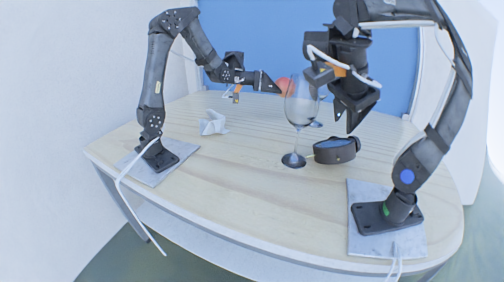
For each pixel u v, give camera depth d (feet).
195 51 1.548
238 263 2.073
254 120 2.308
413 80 2.074
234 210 1.071
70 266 1.679
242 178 1.337
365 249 0.717
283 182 1.282
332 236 0.856
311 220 0.971
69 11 1.118
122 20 2.301
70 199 2.044
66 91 1.775
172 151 1.639
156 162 1.426
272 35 2.845
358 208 0.963
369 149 1.622
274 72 3.203
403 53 1.956
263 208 1.079
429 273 0.608
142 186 1.249
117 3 2.009
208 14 3.046
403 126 2.160
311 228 0.922
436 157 0.500
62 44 1.373
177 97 4.370
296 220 0.982
